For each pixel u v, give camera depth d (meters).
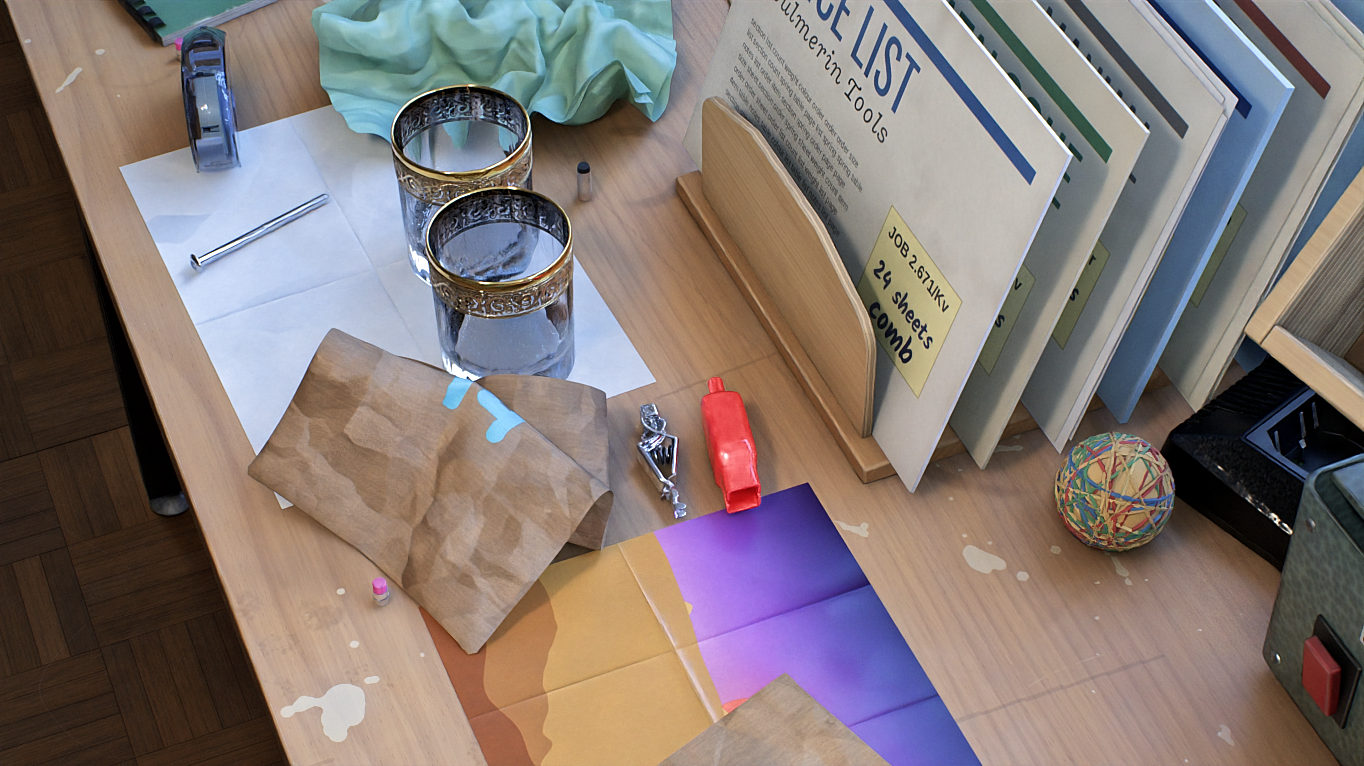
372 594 1.216
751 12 1.359
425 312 1.356
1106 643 1.189
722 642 1.192
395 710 1.166
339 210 1.416
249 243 1.397
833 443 1.283
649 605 1.208
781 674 1.178
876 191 1.257
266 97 1.489
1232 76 1.179
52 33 1.537
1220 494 1.224
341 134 1.463
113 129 1.470
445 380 1.221
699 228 1.402
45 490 2.240
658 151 1.449
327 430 1.225
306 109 1.481
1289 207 1.205
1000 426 1.236
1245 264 1.236
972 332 1.189
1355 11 1.213
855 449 1.264
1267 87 1.158
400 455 1.230
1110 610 1.203
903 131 1.233
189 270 1.382
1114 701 1.164
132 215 1.415
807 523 1.244
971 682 1.173
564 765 1.142
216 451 1.285
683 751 1.145
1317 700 1.108
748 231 1.345
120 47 1.526
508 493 1.197
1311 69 1.186
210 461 1.280
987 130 1.171
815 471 1.270
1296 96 1.197
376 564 1.228
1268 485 1.207
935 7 1.204
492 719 1.161
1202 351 1.269
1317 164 1.187
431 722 1.161
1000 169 1.163
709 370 1.322
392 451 1.229
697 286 1.368
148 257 1.390
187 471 1.275
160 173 1.441
